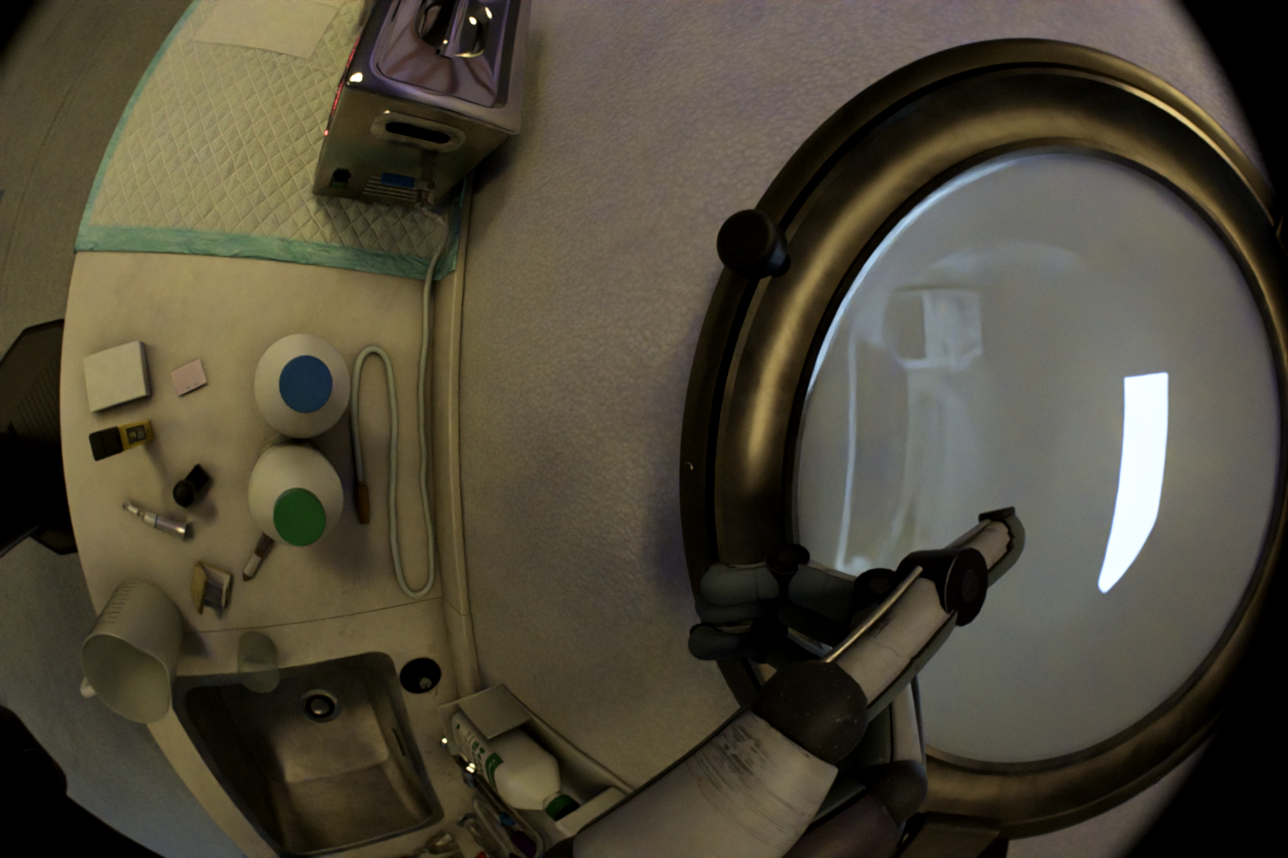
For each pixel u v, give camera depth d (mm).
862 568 153
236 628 299
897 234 143
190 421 290
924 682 119
